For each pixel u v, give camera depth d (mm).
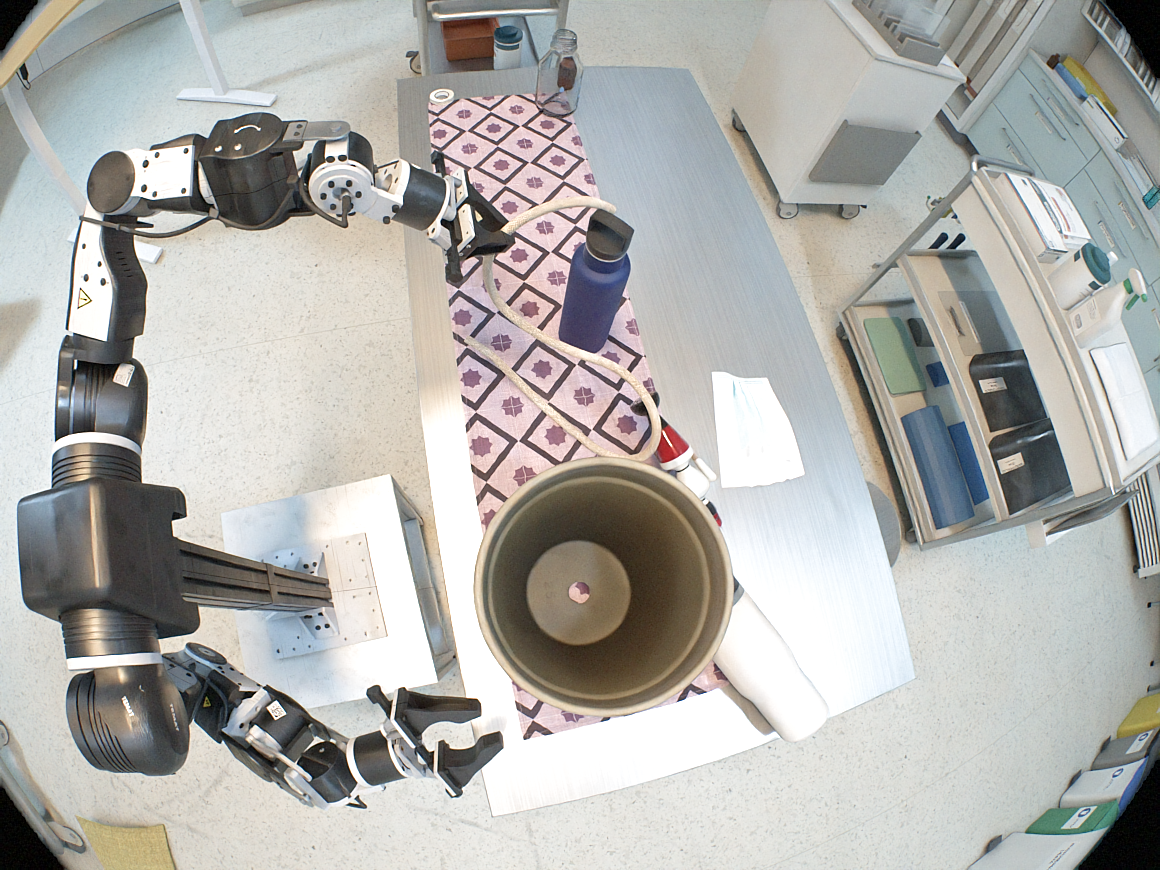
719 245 923
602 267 620
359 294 1809
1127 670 1633
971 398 1380
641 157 977
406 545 1127
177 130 2009
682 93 1068
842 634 715
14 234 1728
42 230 1753
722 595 514
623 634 651
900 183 2402
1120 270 1772
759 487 778
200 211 403
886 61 1344
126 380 425
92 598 319
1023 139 2167
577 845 1301
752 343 861
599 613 680
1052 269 1078
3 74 670
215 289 1752
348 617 1024
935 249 1533
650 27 2589
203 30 1693
